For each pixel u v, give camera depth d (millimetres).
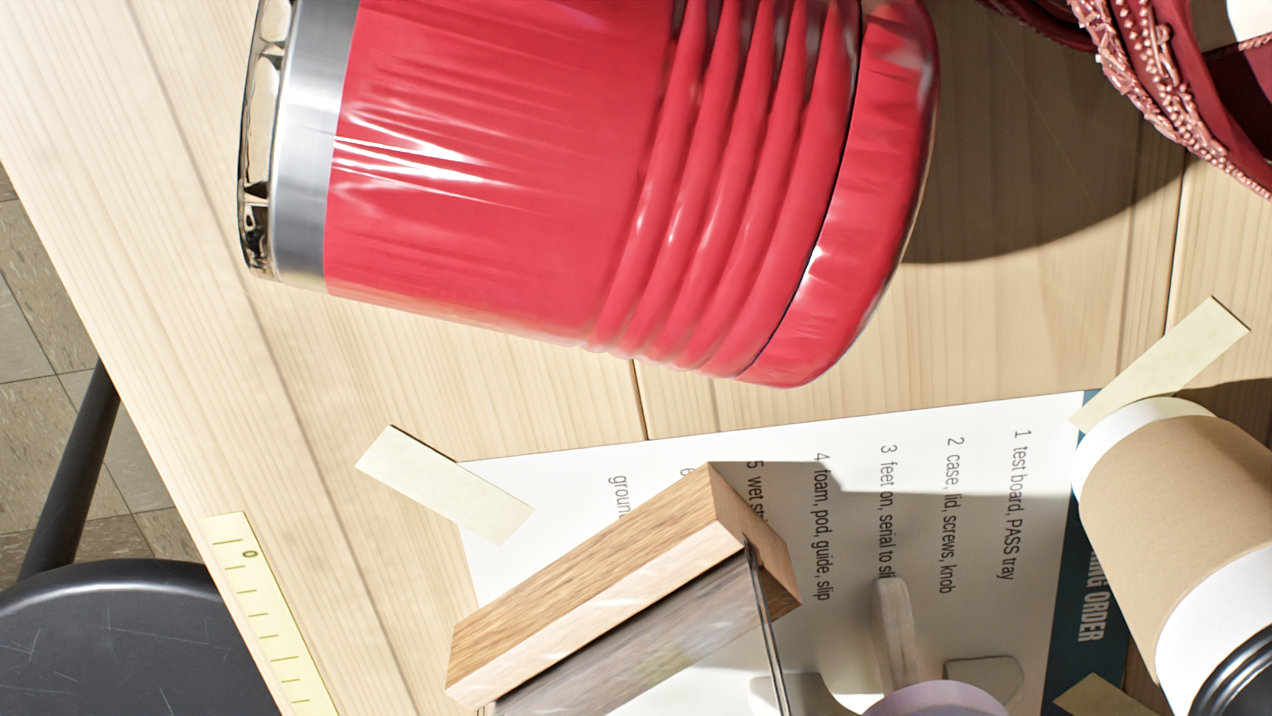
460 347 275
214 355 272
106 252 256
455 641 318
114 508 1403
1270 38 119
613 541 300
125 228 253
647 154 162
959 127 250
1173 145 256
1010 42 240
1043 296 276
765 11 167
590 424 290
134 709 709
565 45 158
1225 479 248
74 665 684
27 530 1415
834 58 167
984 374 288
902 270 270
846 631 336
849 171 168
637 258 170
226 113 240
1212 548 233
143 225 253
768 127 165
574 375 281
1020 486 308
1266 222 268
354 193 162
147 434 284
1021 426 297
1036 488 309
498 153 160
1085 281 274
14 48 230
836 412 292
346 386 279
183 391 278
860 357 283
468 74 156
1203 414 282
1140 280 275
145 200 250
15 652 673
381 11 153
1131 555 255
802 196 167
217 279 261
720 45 164
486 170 161
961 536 317
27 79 234
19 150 242
